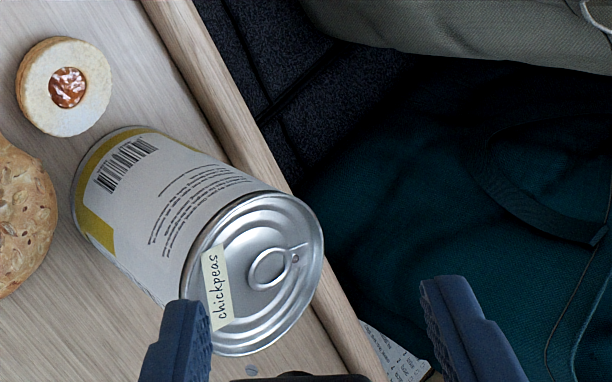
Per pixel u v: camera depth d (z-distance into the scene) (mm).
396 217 703
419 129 749
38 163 324
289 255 290
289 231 288
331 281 444
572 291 545
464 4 551
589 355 671
